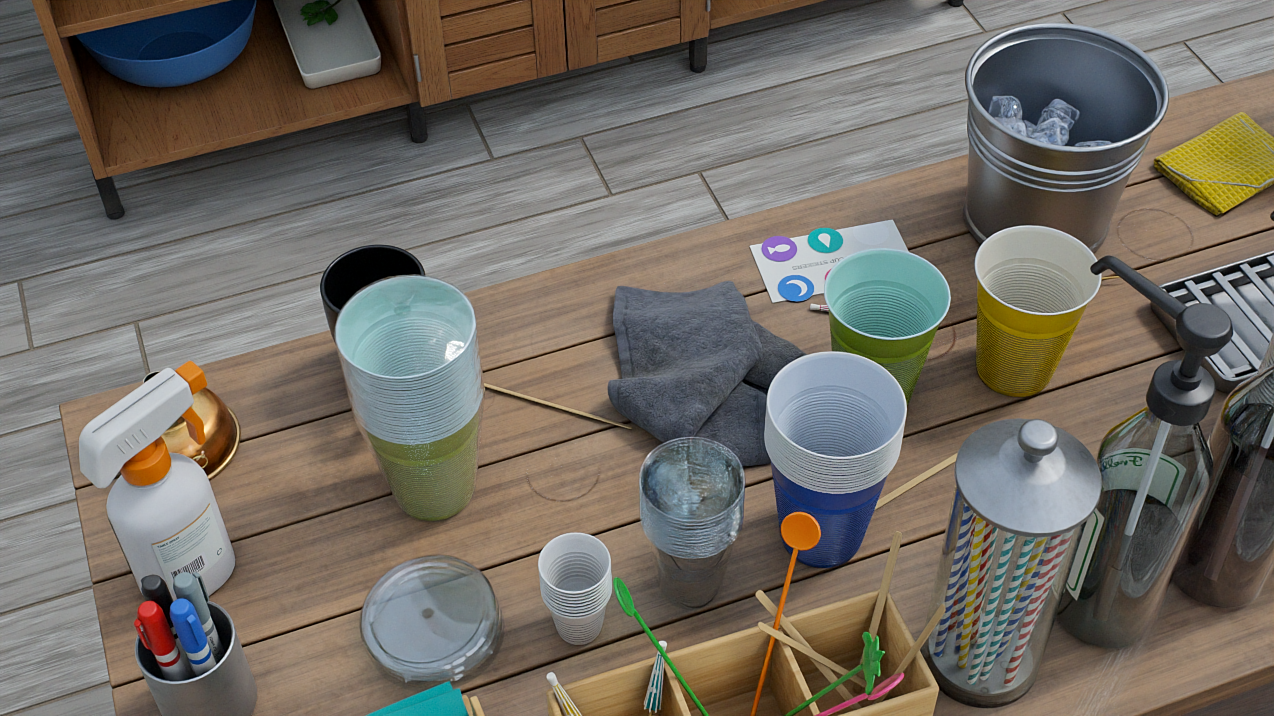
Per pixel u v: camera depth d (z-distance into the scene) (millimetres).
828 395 1198
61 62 2333
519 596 1228
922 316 1313
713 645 1101
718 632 1205
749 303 1423
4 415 2324
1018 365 1311
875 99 2756
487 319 1414
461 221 2574
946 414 1339
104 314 2451
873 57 2830
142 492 1139
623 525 1273
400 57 2586
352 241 2547
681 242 1473
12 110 2762
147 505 1139
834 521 1179
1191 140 1538
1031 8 2914
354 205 2600
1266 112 1580
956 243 1468
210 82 2620
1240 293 1419
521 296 1431
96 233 2564
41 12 2268
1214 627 1204
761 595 1099
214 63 2543
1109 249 1461
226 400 1357
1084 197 1370
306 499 1289
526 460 1312
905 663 1102
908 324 1331
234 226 2574
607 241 2540
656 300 1416
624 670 1088
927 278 1291
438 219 2577
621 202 2598
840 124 2715
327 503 1286
